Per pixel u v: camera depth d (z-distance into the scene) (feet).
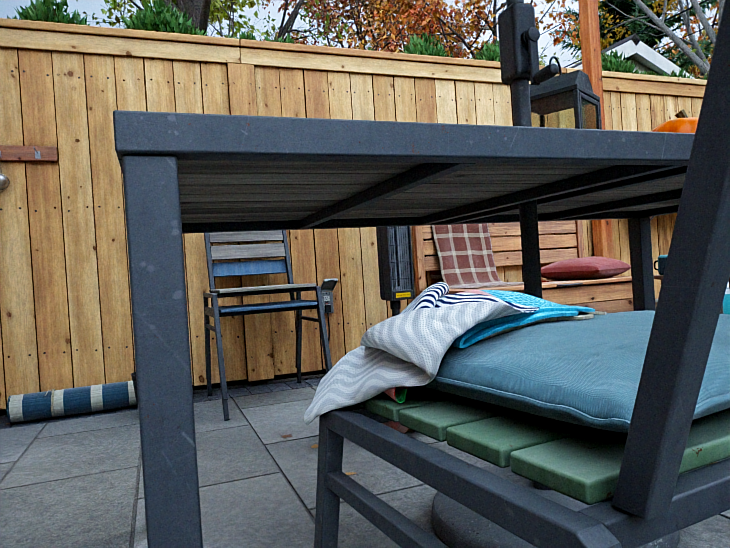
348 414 1.732
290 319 10.104
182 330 1.770
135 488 5.225
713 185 0.778
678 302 0.834
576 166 2.937
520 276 11.897
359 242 10.603
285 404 8.273
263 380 10.021
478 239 11.209
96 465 5.976
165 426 1.746
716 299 0.825
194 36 9.500
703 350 0.847
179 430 1.761
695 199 0.802
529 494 1.049
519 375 1.314
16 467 6.085
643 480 0.906
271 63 10.010
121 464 5.955
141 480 5.420
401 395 1.655
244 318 9.760
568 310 1.781
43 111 8.763
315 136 1.921
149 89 9.324
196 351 9.514
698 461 1.114
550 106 5.008
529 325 1.700
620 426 1.012
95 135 9.019
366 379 1.711
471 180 3.186
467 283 10.812
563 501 3.774
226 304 9.706
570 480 1.012
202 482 5.259
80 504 4.913
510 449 1.194
